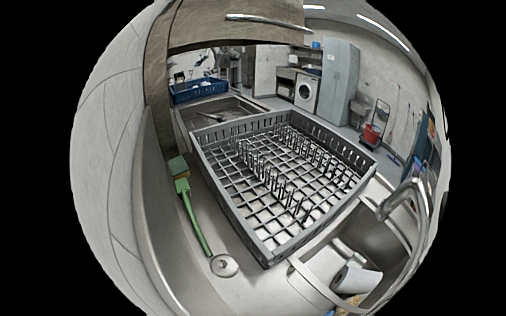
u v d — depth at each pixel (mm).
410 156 1550
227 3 300
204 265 290
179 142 687
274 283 267
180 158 539
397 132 2120
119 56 60
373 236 451
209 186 471
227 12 343
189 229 364
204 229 371
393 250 327
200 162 490
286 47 3424
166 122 493
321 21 2296
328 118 3113
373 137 2248
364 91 2528
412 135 1727
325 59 2513
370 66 2059
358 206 490
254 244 263
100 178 63
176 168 497
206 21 336
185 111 1071
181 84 1246
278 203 452
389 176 1860
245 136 702
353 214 520
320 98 3089
